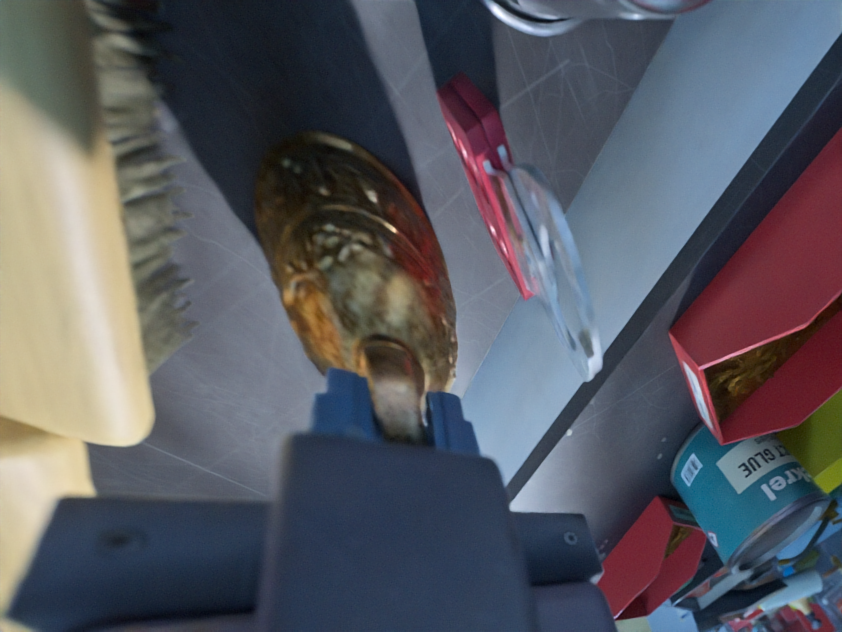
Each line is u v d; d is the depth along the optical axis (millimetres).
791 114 168
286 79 97
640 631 4913
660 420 286
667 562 484
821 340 249
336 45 97
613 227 264
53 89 57
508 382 334
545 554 79
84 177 65
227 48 90
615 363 225
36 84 56
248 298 127
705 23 227
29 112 57
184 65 89
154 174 99
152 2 79
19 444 83
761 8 203
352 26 95
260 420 158
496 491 53
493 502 51
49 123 59
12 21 52
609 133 136
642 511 398
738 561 300
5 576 98
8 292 69
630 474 328
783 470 274
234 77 94
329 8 92
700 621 943
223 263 118
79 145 62
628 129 263
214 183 105
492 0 102
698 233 194
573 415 245
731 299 197
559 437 252
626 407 257
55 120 59
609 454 290
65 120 60
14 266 67
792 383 257
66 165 63
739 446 290
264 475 178
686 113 230
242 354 138
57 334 76
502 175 87
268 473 178
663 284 206
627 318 246
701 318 207
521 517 81
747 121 202
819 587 1195
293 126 103
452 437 92
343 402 81
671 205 231
